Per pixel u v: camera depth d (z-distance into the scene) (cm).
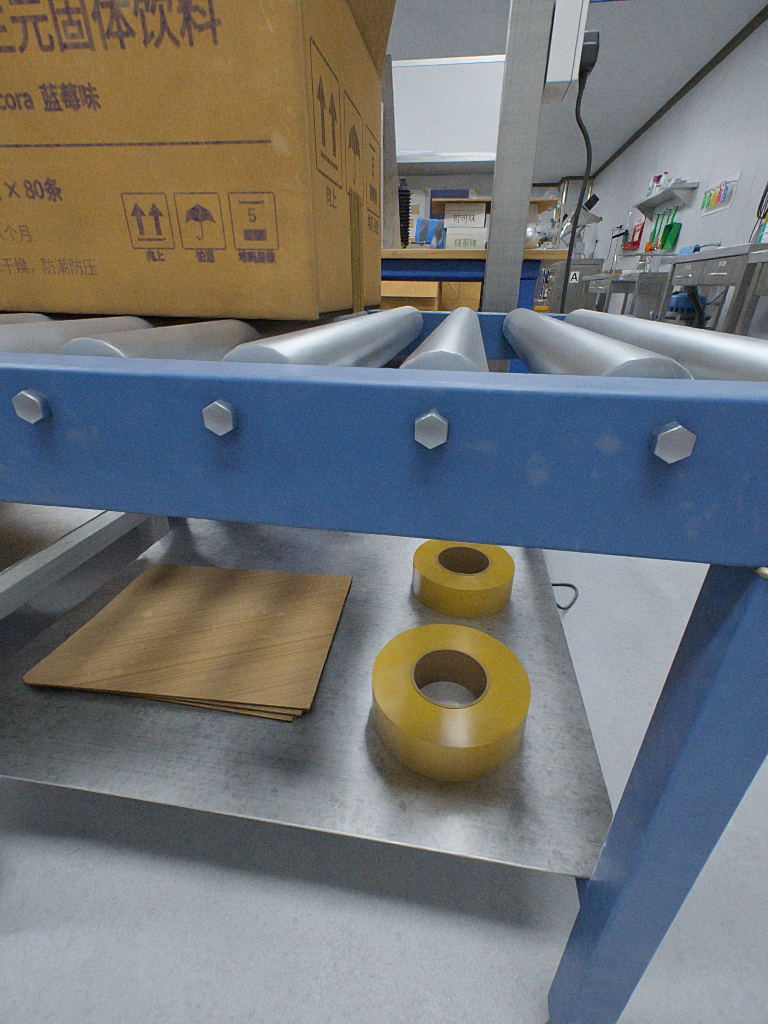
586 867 36.0
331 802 40.1
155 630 57.9
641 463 16.6
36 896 53.2
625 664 87.0
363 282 46.1
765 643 18.9
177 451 19.4
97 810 61.7
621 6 316.8
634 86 437.7
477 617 62.7
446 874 55.5
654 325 37.2
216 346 28.9
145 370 18.1
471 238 100.9
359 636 59.2
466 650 50.4
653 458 16.5
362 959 48.5
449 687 51.8
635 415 15.9
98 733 46.0
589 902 33.4
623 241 565.3
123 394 18.6
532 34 64.0
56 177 32.1
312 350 23.3
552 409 16.3
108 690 49.5
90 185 31.9
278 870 55.6
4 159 32.1
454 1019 44.7
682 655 23.1
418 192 283.9
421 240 118.9
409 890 54.0
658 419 15.9
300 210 30.6
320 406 17.5
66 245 34.0
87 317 40.2
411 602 65.8
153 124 29.8
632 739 72.5
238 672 51.8
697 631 21.9
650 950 30.3
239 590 65.8
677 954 49.3
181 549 78.1
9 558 73.1
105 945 49.3
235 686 50.1
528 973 47.7
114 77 29.0
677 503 17.1
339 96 34.2
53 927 50.6
